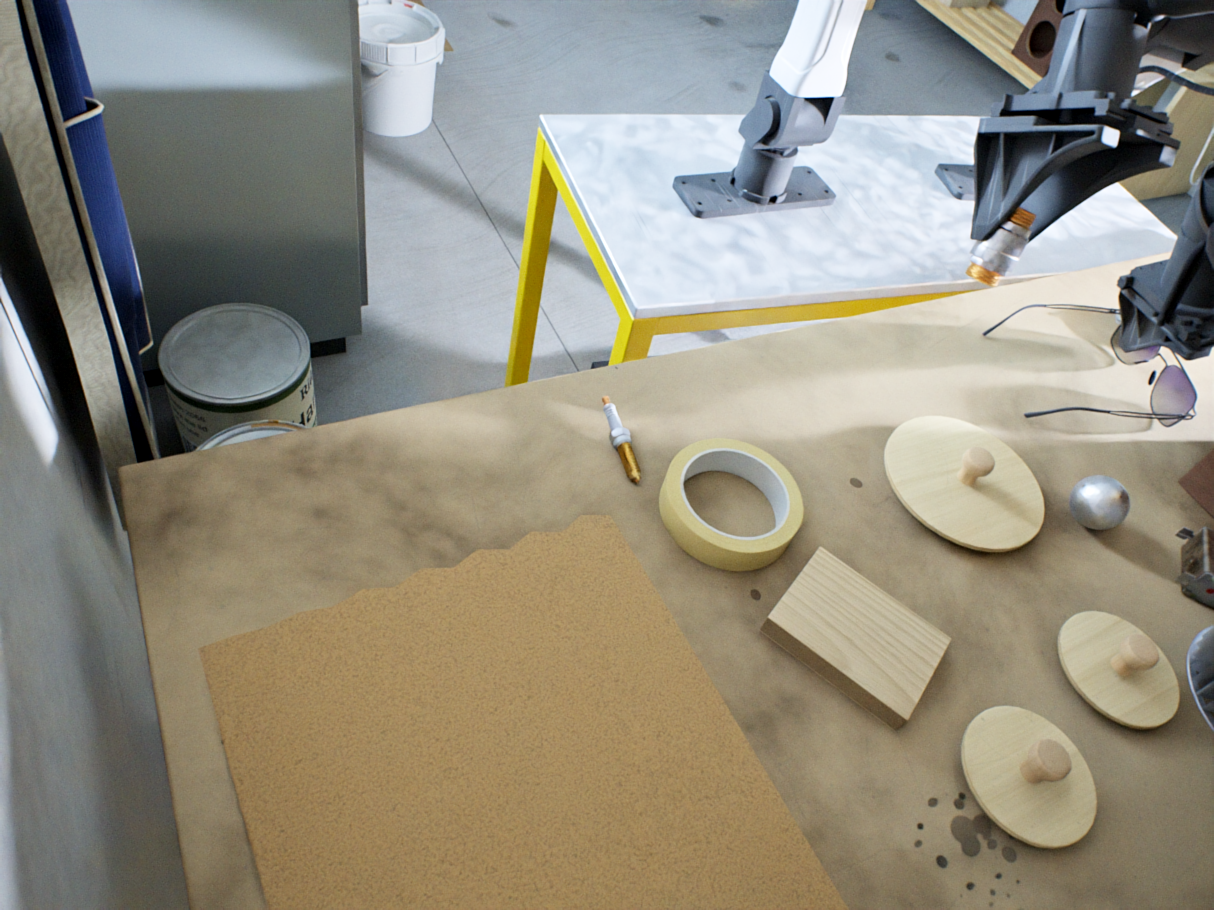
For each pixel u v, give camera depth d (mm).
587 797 477
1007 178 627
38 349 627
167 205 1302
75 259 525
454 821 456
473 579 551
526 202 2123
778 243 972
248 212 1369
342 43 1234
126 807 540
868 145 1162
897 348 786
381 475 591
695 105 2601
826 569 587
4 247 592
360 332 1659
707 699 527
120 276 706
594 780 484
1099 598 640
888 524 648
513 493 602
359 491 580
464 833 453
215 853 427
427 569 549
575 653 531
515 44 2639
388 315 1783
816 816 495
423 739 480
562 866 451
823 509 645
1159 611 643
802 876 471
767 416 698
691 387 703
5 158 686
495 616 538
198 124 1232
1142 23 578
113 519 801
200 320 1368
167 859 638
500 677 513
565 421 654
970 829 507
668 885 455
